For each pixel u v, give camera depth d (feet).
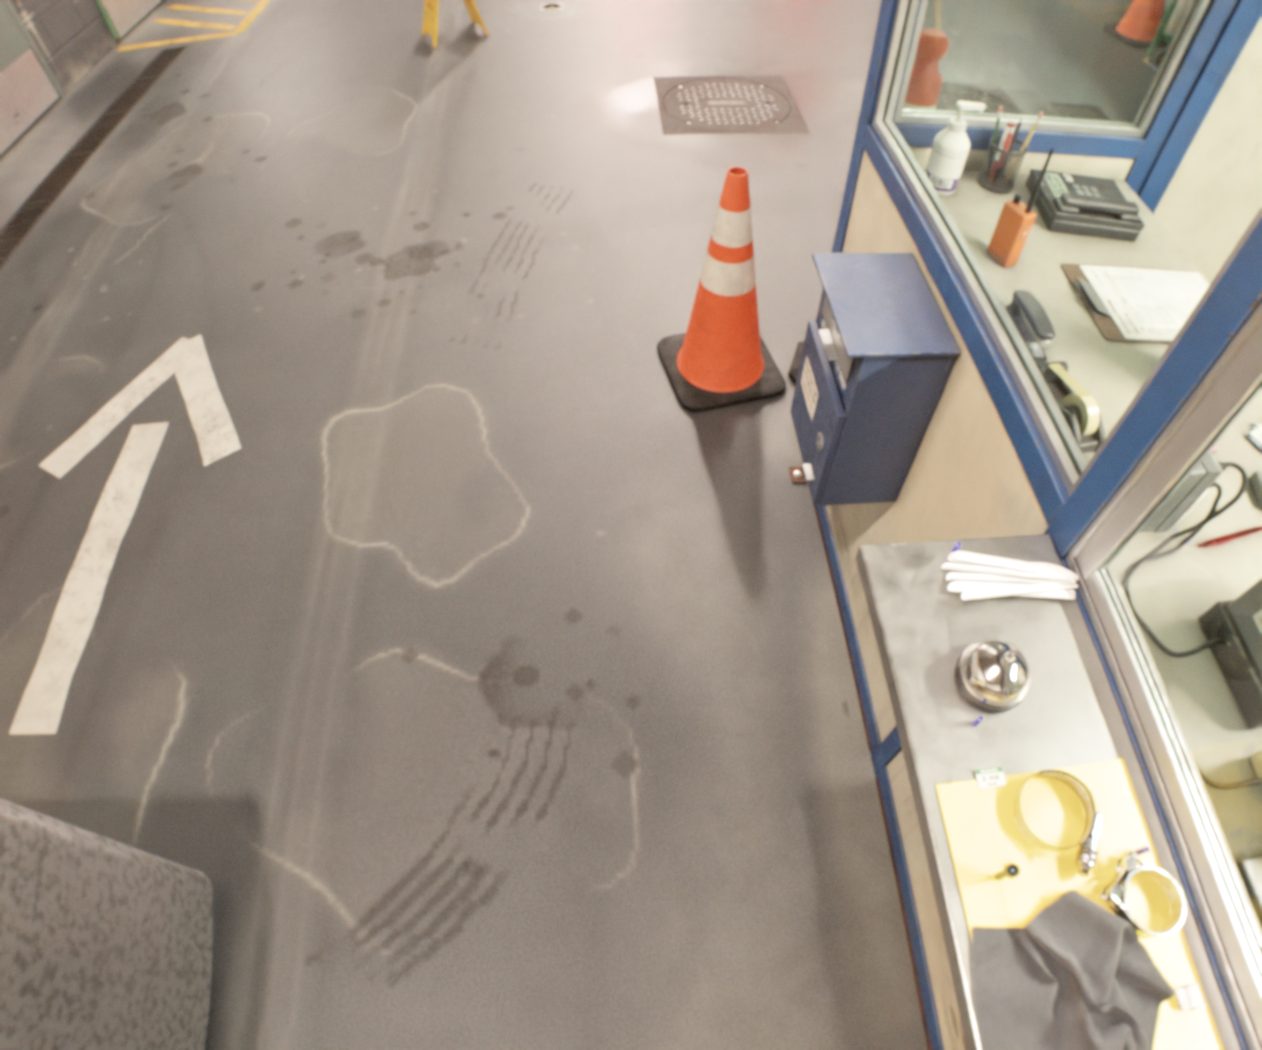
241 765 5.450
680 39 13.433
